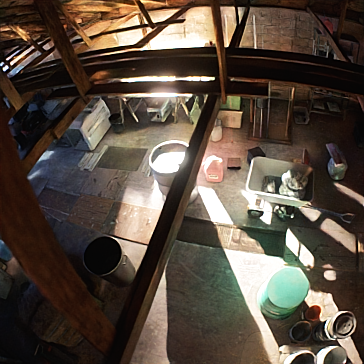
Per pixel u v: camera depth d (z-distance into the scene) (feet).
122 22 13.785
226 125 16.694
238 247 11.463
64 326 7.745
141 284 2.982
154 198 13.941
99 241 10.324
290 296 7.648
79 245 12.647
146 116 19.223
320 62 6.012
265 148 14.973
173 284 10.601
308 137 14.990
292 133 15.454
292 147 14.658
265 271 10.212
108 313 10.002
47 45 19.575
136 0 8.287
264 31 14.210
